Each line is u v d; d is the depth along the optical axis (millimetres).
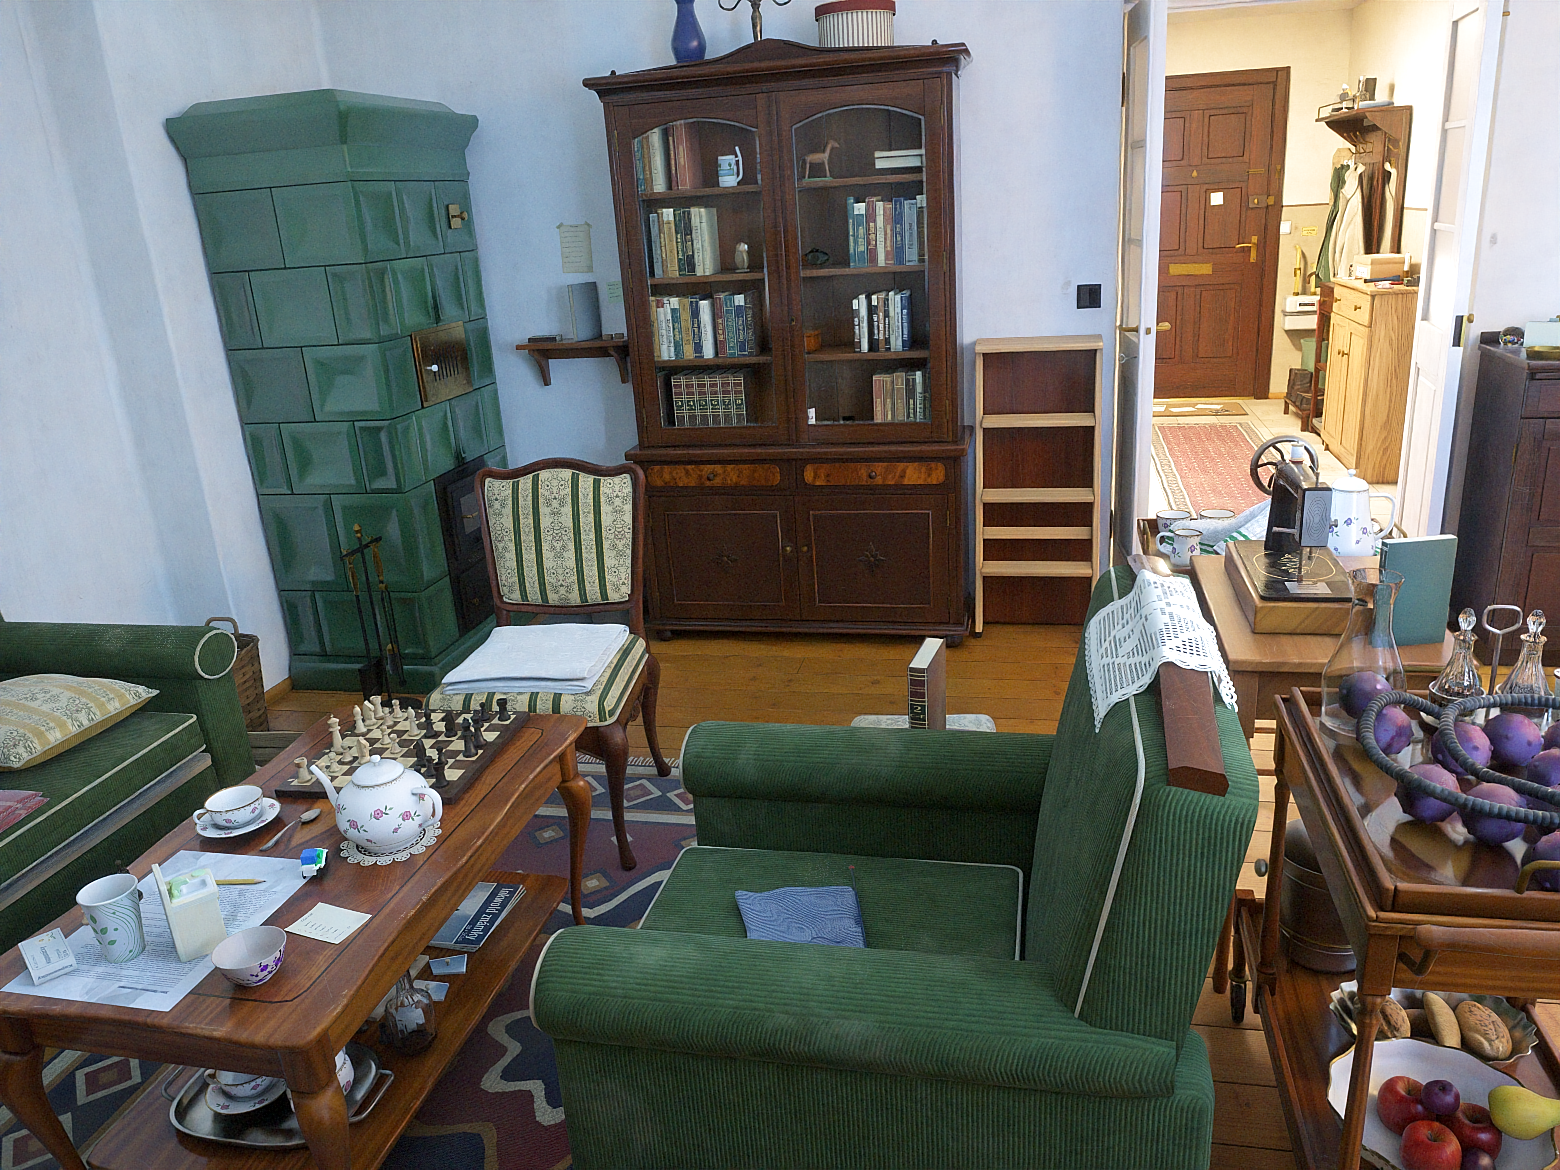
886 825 1963
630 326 3873
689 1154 1464
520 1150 1938
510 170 4103
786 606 4037
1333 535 2516
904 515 3830
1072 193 3728
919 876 1868
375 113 3392
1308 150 7376
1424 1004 1738
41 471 3278
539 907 2335
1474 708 1492
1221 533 2680
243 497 3758
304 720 3734
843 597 3975
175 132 3376
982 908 1773
